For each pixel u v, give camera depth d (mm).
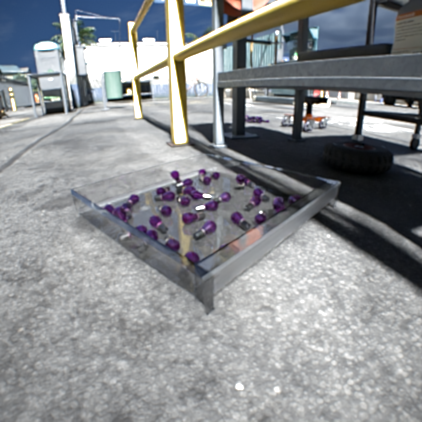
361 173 857
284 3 425
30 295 347
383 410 204
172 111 1235
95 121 2685
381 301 332
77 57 6037
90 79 9797
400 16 479
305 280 383
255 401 223
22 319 305
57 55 4824
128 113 3506
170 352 275
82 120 2911
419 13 441
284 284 376
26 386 226
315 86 607
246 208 593
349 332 290
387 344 269
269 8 468
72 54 5693
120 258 438
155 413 212
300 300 345
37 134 2005
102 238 498
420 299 328
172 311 332
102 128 2076
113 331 299
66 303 337
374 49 589
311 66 606
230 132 1685
